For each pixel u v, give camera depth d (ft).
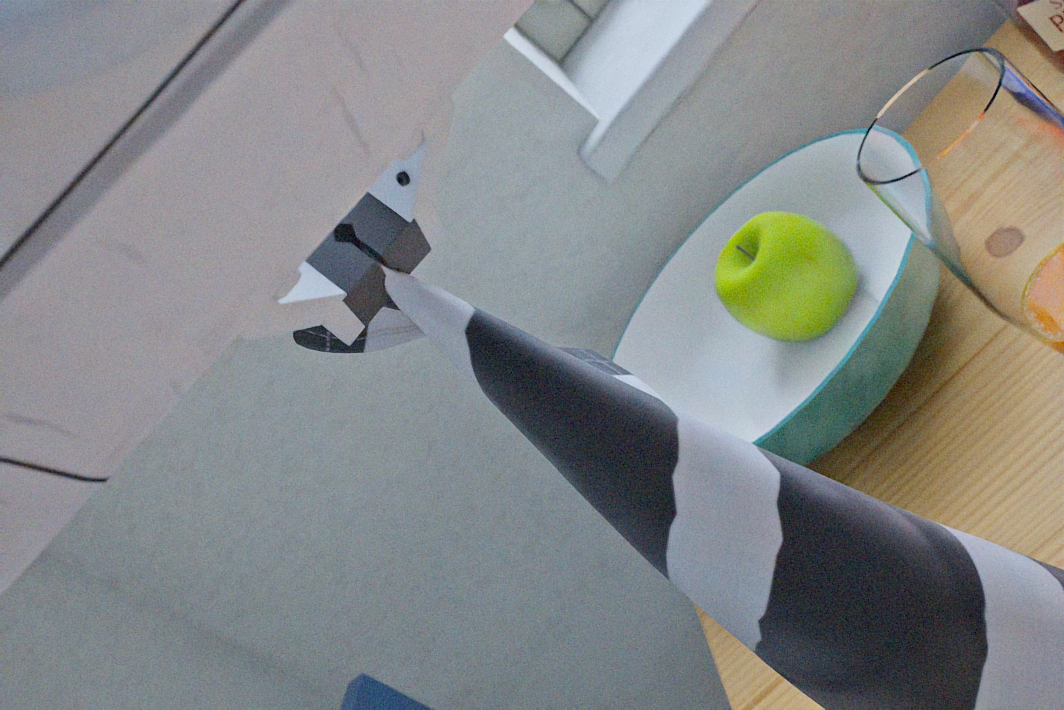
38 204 0.295
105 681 2.239
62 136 0.287
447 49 0.413
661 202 2.148
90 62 0.233
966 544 0.611
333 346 0.697
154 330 0.364
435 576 2.565
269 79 0.334
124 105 0.299
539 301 2.230
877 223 1.730
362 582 2.551
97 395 0.359
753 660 1.454
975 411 1.373
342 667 2.676
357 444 2.359
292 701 2.587
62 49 0.227
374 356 2.255
